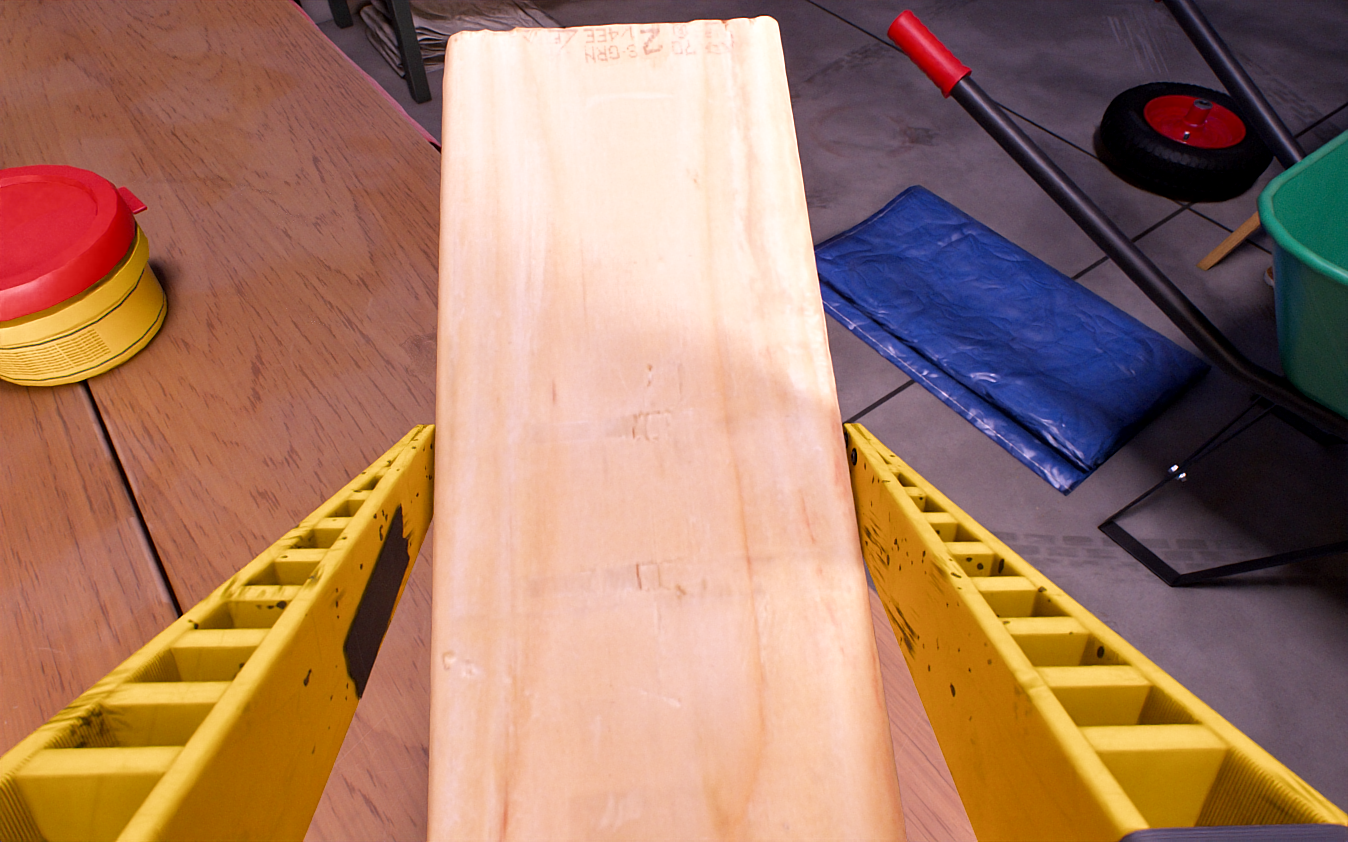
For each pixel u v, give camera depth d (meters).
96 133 0.510
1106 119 1.874
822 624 0.153
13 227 0.358
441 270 0.180
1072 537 1.278
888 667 0.302
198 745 0.082
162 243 0.445
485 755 0.144
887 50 2.249
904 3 2.431
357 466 0.355
